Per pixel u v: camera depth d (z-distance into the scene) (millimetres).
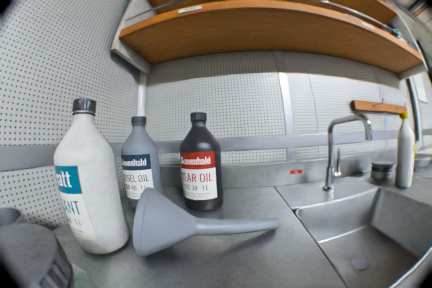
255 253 147
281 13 246
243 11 254
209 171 291
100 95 302
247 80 448
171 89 482
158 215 138
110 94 340
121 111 394
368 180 294
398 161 191
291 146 426
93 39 231
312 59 415
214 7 248
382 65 328
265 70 440
